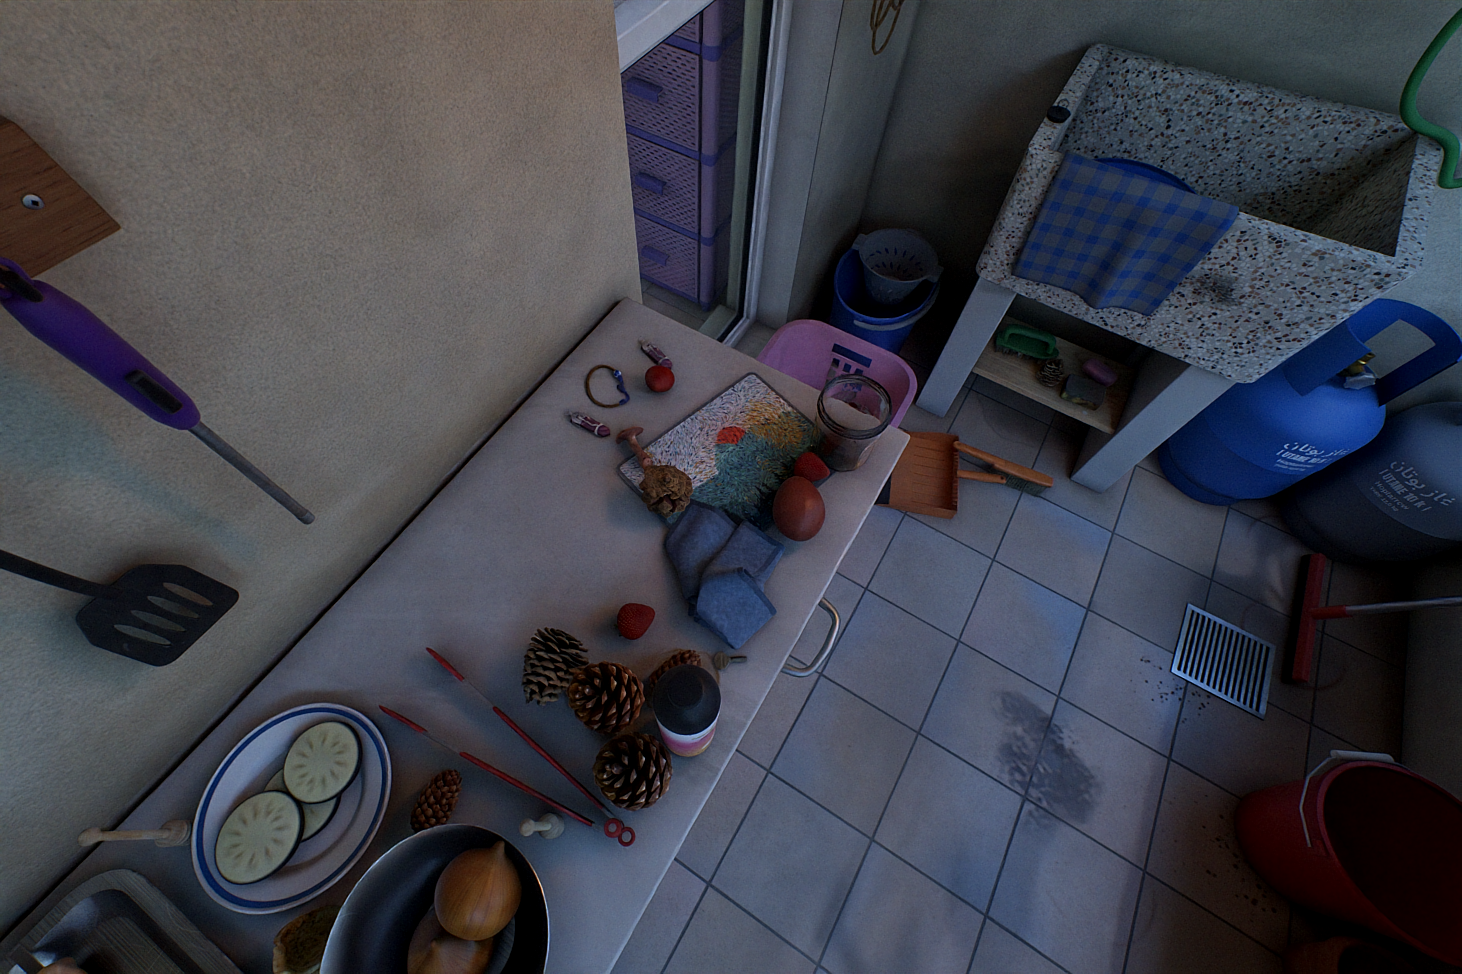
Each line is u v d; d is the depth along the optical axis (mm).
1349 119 1223
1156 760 1409
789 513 693
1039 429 1847
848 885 1282
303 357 524
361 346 570
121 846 575
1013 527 1688
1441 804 1178
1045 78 1449
